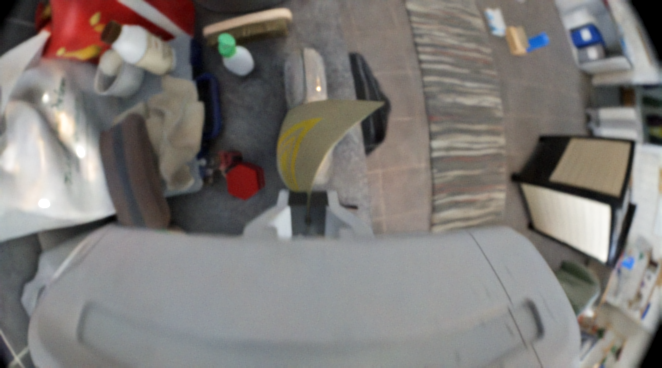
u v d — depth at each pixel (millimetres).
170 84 281
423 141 1282
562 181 838
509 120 1254
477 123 1256
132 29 169
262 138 370
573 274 834
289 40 339
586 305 527
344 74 352
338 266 62
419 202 1350
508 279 53
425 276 58
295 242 71
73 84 177
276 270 60
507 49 1145
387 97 1228
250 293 52
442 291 53
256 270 59
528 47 980
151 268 54
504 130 1268
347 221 93
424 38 1150
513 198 1363
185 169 313
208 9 317
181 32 284
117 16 147
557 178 891
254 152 373
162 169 278
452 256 65
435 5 1096
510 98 1223
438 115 1245
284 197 110
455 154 1292
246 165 339
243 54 283
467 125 1258
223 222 395
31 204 109
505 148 1292
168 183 296
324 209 106
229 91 353
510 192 1353
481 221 1380
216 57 340
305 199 110
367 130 987
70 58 140
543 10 1000
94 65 216
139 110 262
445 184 1324
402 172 1314
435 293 53
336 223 100
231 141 369
